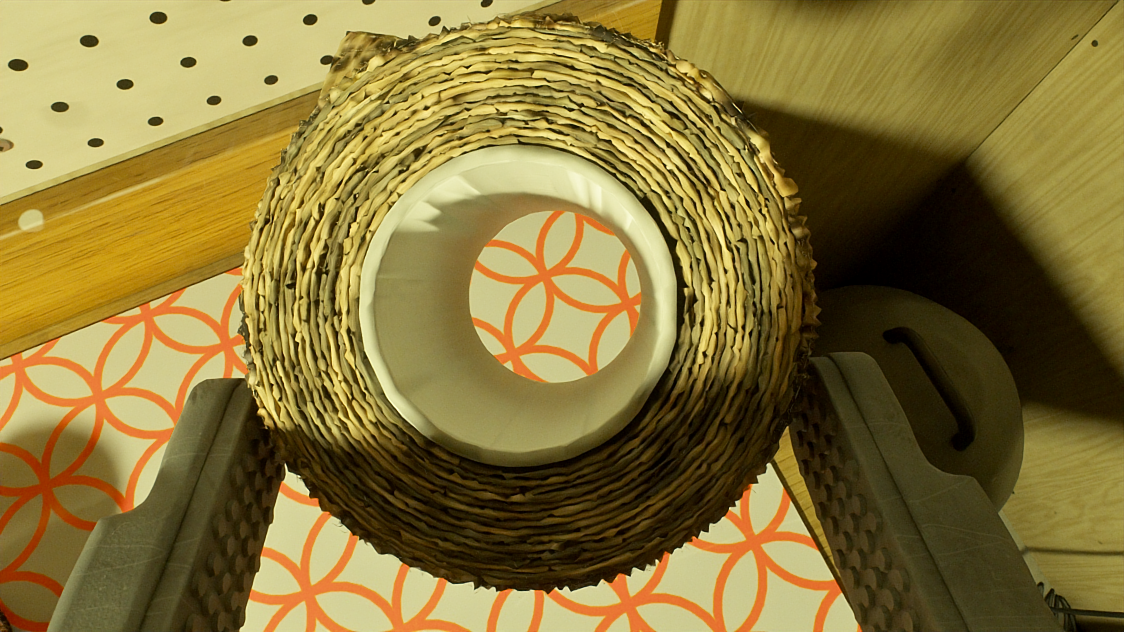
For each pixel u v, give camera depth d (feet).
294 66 1.111
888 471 0.341
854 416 0.366
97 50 0.950
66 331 1.440
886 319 3.039
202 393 0.383
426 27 1.155
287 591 1.271
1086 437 3.405
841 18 1.835
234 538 0.353
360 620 1.256
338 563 1.287
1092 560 3.691
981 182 3.377
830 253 3.866
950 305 3.910
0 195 1.088
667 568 1.284
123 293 1.445
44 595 1.269
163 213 1.293
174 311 1.442
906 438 0.356
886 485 0.335
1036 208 3.153
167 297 1.451
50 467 1.341
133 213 1.261
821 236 3.504
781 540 1.300
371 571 1.282
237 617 0.349
